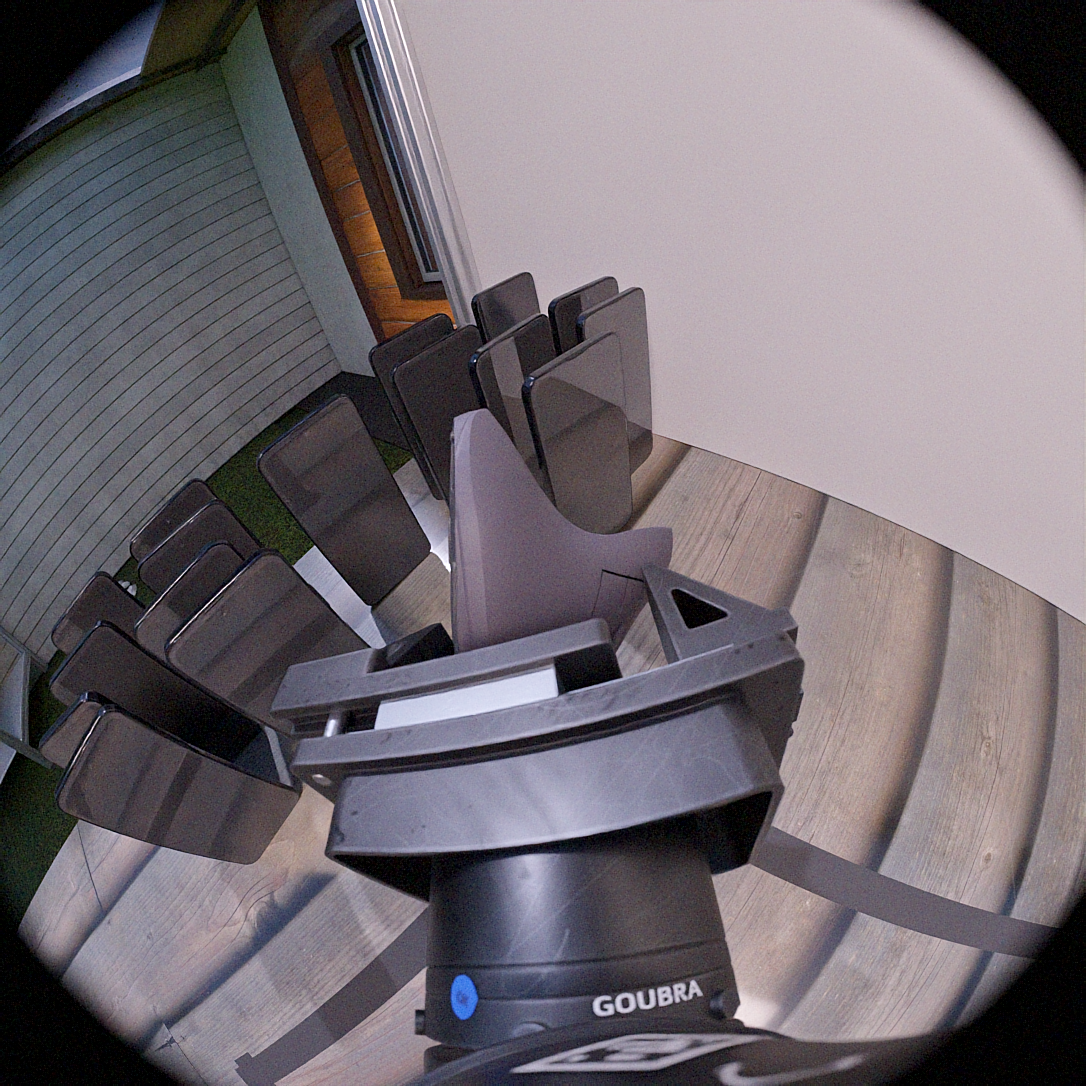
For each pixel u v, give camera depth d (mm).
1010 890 88
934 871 131
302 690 94
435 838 59
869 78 96
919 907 120
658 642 289
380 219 1467
